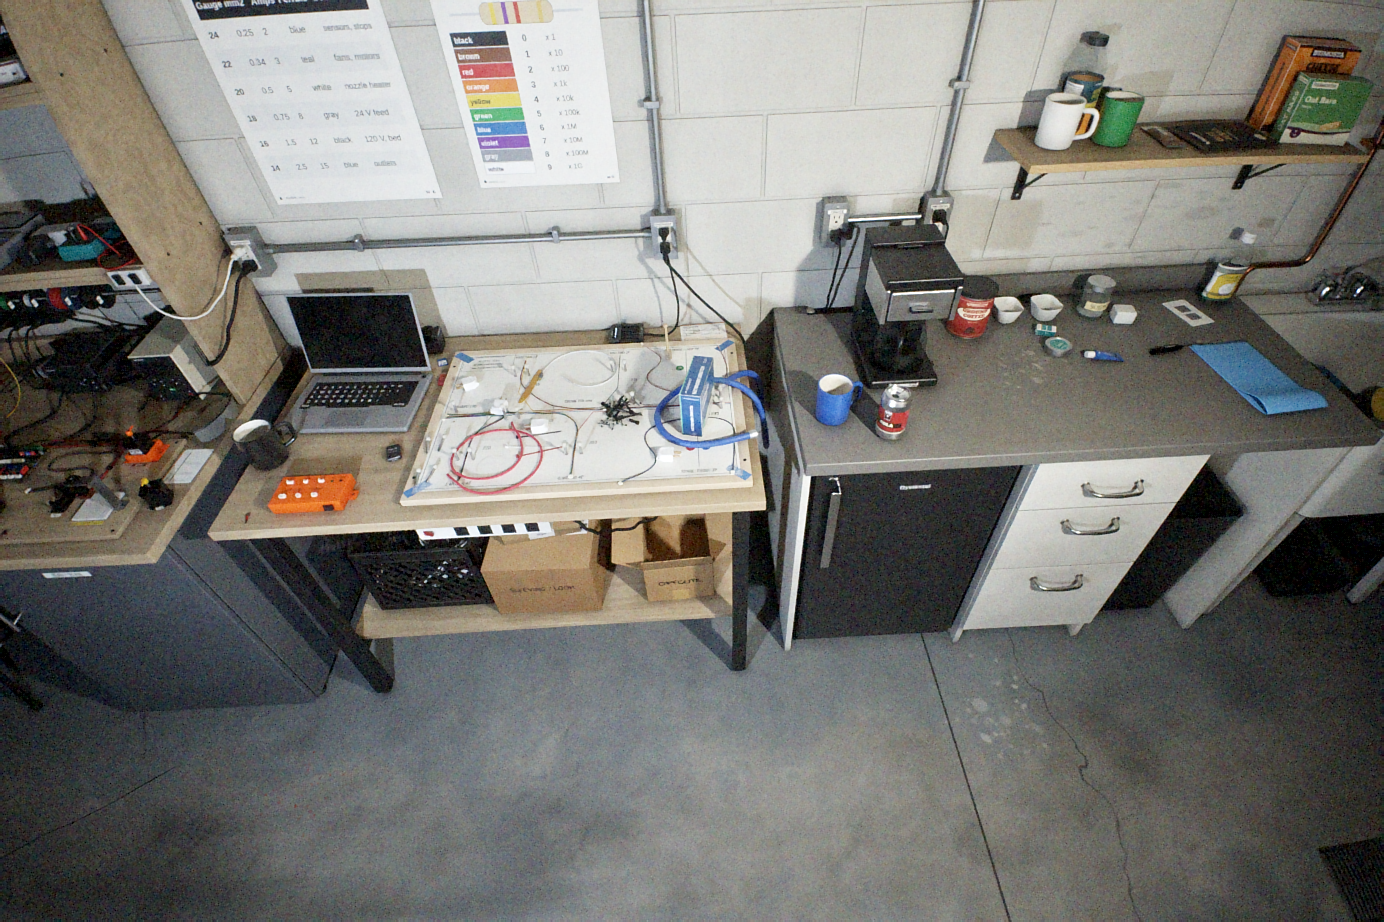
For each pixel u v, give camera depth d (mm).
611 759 1908
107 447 1611
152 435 1655
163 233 1486
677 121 1552
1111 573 1866
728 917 1636
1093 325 1806
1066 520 1680
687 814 1801
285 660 1861
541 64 1455
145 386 1796
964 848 1727
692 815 1799
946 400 1607
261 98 1476
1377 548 2222
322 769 1913
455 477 1500
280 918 1656
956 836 1747
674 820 1791
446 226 1705
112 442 1623
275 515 1459
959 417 1562
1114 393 1607
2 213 1617
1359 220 1811
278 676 1875
